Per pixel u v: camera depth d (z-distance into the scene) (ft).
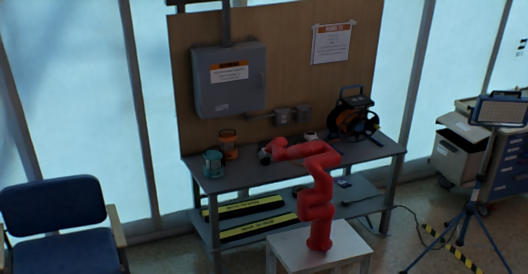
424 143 14.379
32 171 10.720
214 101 10.472
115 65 10.093
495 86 14.111
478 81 13.780
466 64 13.298
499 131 12.169
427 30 12.250
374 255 12.492
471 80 13.672
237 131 11.565
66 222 10.786
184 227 12.980
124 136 11.015
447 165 13.139
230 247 11.381
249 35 10.378
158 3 9.725
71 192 10.525
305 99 11.731
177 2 9.437
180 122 10.929
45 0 9.023
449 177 13.199
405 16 11.825
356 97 11.331
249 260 12.325
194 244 12.761
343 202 12.541
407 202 14.178
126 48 9.983
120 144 11.089
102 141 10.902
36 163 10.644
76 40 9.578
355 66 11.709
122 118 10.768
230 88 10.435
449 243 11.932
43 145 10.488
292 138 12.051
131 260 12.297
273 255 10.152
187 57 10.176
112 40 9.806
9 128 10.050
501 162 12.616
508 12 12.812
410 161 14.585
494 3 12.515
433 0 11.838
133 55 10.100
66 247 10.601
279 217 12.113
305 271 9.316
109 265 10.200
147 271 12.011
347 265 12.213
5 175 10.563
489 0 12.413
